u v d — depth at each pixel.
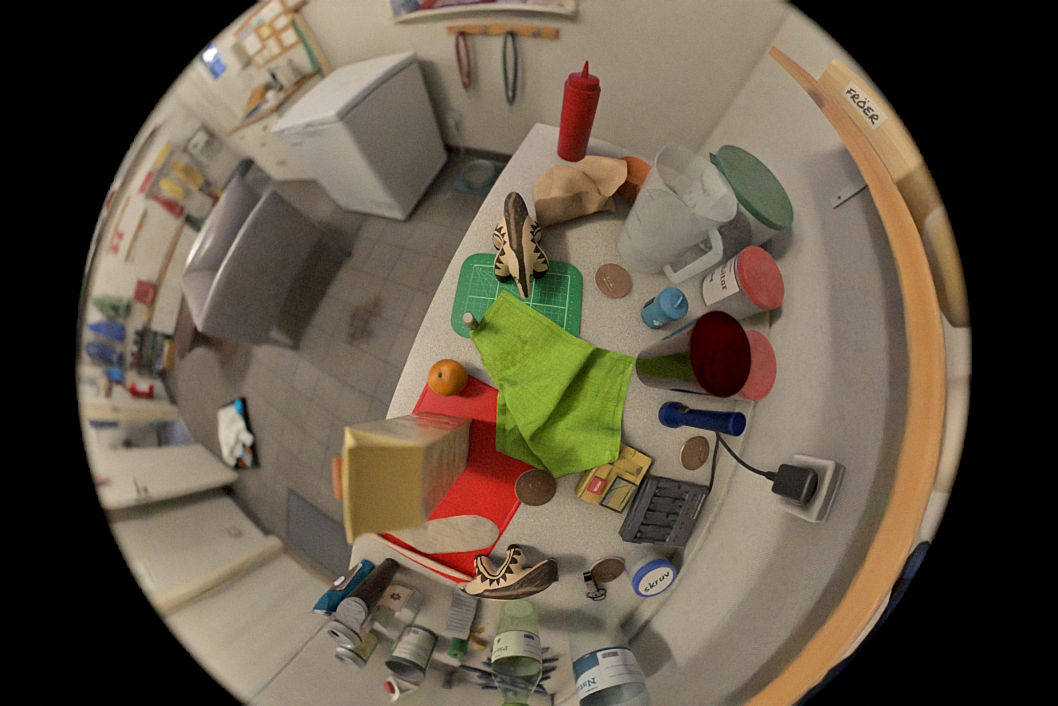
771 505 0.222
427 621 0.324
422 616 0.325
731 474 0.317
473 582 0.290
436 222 1.365
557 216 0.362
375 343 1.291
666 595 0.294
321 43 0.413
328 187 1.093
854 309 0.162
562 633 0.322
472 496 0.354
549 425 0.358
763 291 0.270
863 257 0.138
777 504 0.186
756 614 0.134
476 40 0.577
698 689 0.099
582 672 0.186
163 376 1.259
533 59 0.655
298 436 1.232
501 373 0.366
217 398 1.247
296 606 0.760
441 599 0.332
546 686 0.296
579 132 0.339
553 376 0.341
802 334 0.263
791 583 0.121
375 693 0.172
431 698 0.217
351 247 1.355
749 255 0.276
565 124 0.332
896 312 0.087
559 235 0.397
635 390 0.372
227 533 0.796
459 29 0.506
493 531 0.346
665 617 0.268
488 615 0.329
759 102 0.328
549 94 0.837
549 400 0.334
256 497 1.171
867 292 0.137
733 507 0.289
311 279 1.336
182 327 0.844
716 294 0.344
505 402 0.354
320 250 1.358
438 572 0.338
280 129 0.559
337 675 0.171
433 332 0.381
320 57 0.495
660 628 0.257
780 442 0.254
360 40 0.488
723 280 0.321
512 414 0.364
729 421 0.218
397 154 0.974
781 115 0.254
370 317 1.305
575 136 0.349
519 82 0.801
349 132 0.652
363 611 0.201
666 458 0.360
